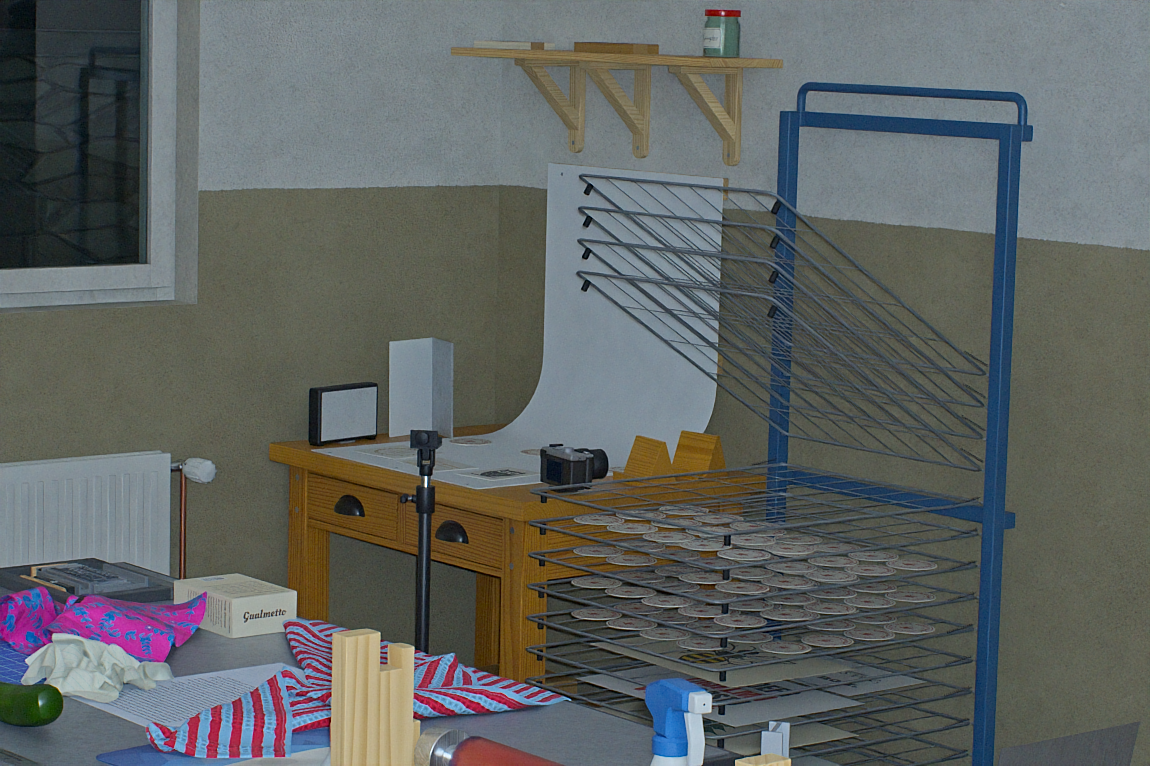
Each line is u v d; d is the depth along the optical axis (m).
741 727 5.439
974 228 5.573
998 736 5.602
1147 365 5.266
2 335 5.949
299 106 6.338
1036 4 5.419
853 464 5.865
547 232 6.549
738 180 6.078
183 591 3.739
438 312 6.637
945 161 5.621
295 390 6.416
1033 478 5.494
